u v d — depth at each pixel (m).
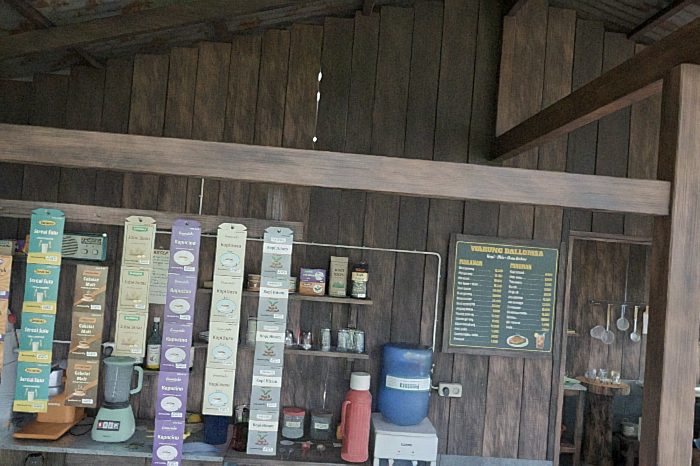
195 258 1.508
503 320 3.349
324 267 3.310
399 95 3.359
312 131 3.326
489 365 3.351
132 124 3.267
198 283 3.267
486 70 3.393
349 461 2.832
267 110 3.314
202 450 2.817
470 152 3.375
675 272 1.542
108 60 3.269
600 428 5.662
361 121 3.343
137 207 3.258
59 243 1.489
